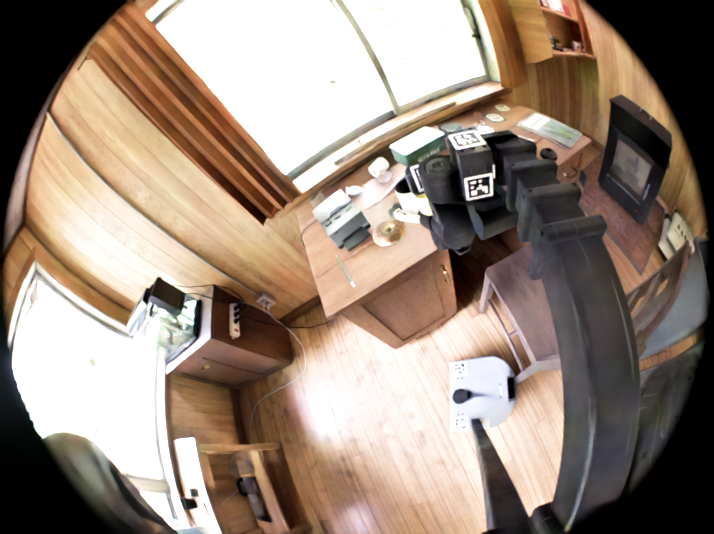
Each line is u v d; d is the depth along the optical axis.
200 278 1.112
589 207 0.942
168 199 0.732
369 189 0.846
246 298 1.371
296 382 1.404
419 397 1.036
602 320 0.065
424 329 1.094
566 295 0.091
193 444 0.683
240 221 0.983
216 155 0.651
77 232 0.481
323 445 1.095
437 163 0.204
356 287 0.644
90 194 0.446
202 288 1.168
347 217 0.681
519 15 0.322
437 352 1.117
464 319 1.134
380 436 1.006
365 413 1.112
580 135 0.468
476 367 0.853
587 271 0.081
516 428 0.713
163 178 0.656
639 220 0.593
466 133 0.173
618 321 0.058
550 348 0.518
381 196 0.792
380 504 0.765
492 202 0.195
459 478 0.702
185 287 1.038
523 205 0.129
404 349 1.211
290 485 0.996
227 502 0.737
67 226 0.408
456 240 0.245
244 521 0.686
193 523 0.375
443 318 1.086
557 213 0.107
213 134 0.584
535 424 0.668
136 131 0.444
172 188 0.710
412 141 0.769
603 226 0.078
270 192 0.853
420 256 0.597
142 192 0.636
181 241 0.907
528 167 0.129
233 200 0.827
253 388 1.535
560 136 0.518
